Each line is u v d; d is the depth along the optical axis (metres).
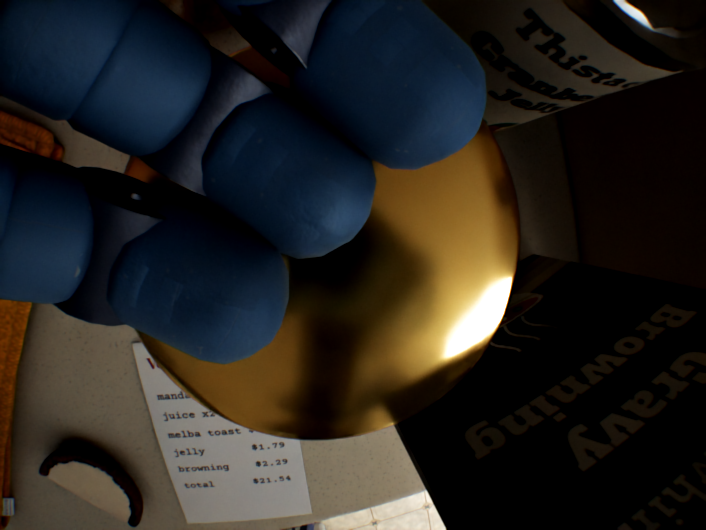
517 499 0.057
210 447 0.155
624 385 0.069
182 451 0.153
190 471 0.155
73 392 0.141
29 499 0.144
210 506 0.160
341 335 0.059
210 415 0.152
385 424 0.063
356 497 0.174
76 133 0.124
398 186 0.056
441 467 0.074
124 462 0.150
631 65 0.052
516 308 0.126
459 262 0.060
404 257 0.058
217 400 0.057
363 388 0.061
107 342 0.140
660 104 0.102
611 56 0.051
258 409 0.058
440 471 0.073
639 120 0.113
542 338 0.102
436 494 0.067
